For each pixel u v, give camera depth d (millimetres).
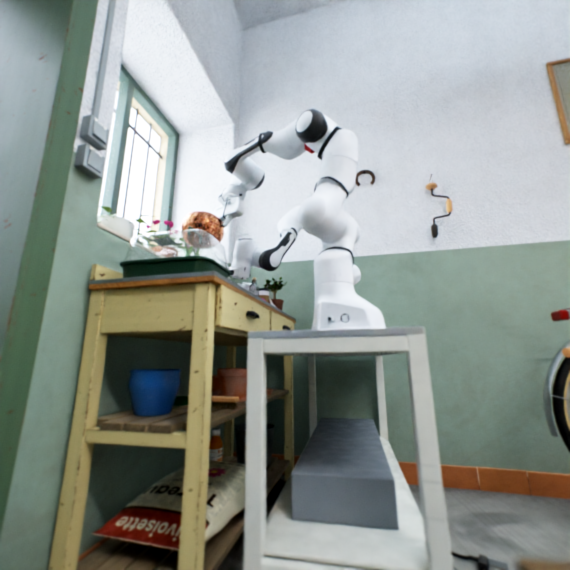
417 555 622
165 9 1485
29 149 818
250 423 685
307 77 2258
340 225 904
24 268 737
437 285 1720
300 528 719
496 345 1587
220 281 852
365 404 1664
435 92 1995
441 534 572
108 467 951
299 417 1726
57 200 829
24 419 728
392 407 1631
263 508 654
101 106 1016
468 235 1744
